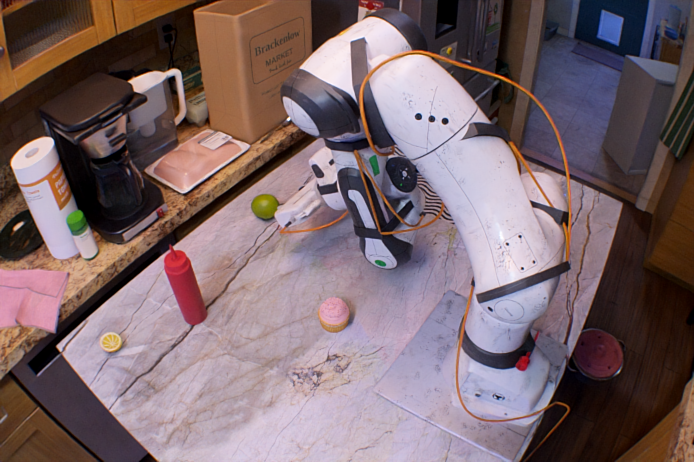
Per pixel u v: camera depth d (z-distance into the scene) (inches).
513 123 112.47
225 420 30.92
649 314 78.66
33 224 43.29
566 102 141.41
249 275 41.07
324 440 30.10
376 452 29.44
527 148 119.41
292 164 53.03
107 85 37.36
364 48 22.04
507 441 29.22
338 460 28.99
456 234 44.89
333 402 32.33
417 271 41.50
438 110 20.48
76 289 37.21
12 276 37.66
